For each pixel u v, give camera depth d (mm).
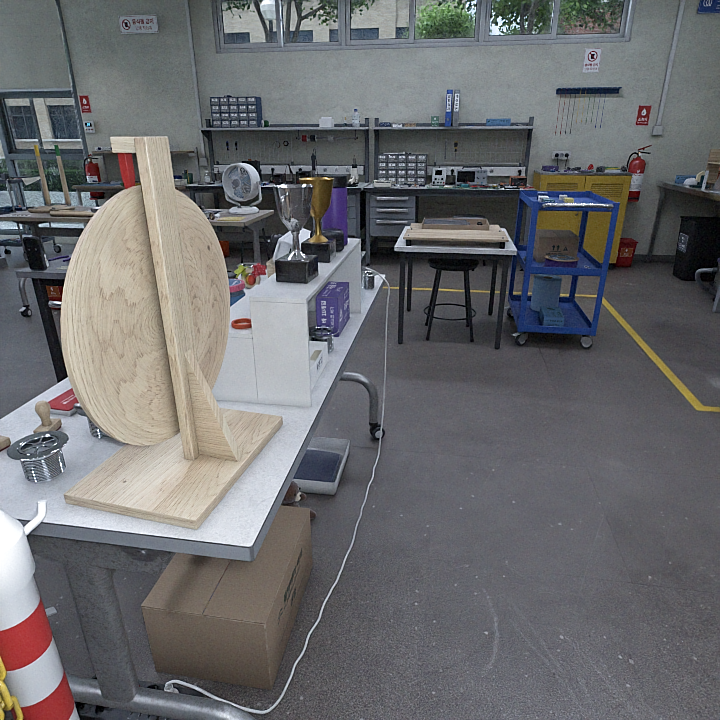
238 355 1031
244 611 1199
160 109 5695
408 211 5069
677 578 1568
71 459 883
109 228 652
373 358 3122
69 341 609
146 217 702
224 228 6095
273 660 1253
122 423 712
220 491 776
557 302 3569
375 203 5091
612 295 4334
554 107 5085
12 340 3414
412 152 5449
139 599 1502
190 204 813
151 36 5427
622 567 1608
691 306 4051
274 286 1043
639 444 2247
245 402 1070
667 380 2832
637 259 5486
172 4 5281
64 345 608
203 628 1208
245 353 1026
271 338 1004
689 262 4686
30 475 815
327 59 5245
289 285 1049
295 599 1429
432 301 3561
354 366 3015
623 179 4802
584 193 3483
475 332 3529
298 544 1424
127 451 873
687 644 1365
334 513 1842
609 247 2959
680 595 1510
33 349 3268
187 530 723
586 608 1469
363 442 2268
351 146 5523
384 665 1313
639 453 2184
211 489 778
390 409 2540
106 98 5743
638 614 1451
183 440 835
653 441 2269
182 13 5297
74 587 827
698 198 5185
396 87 5241
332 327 1325
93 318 642
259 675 1240
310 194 1018
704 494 1934
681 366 3002
